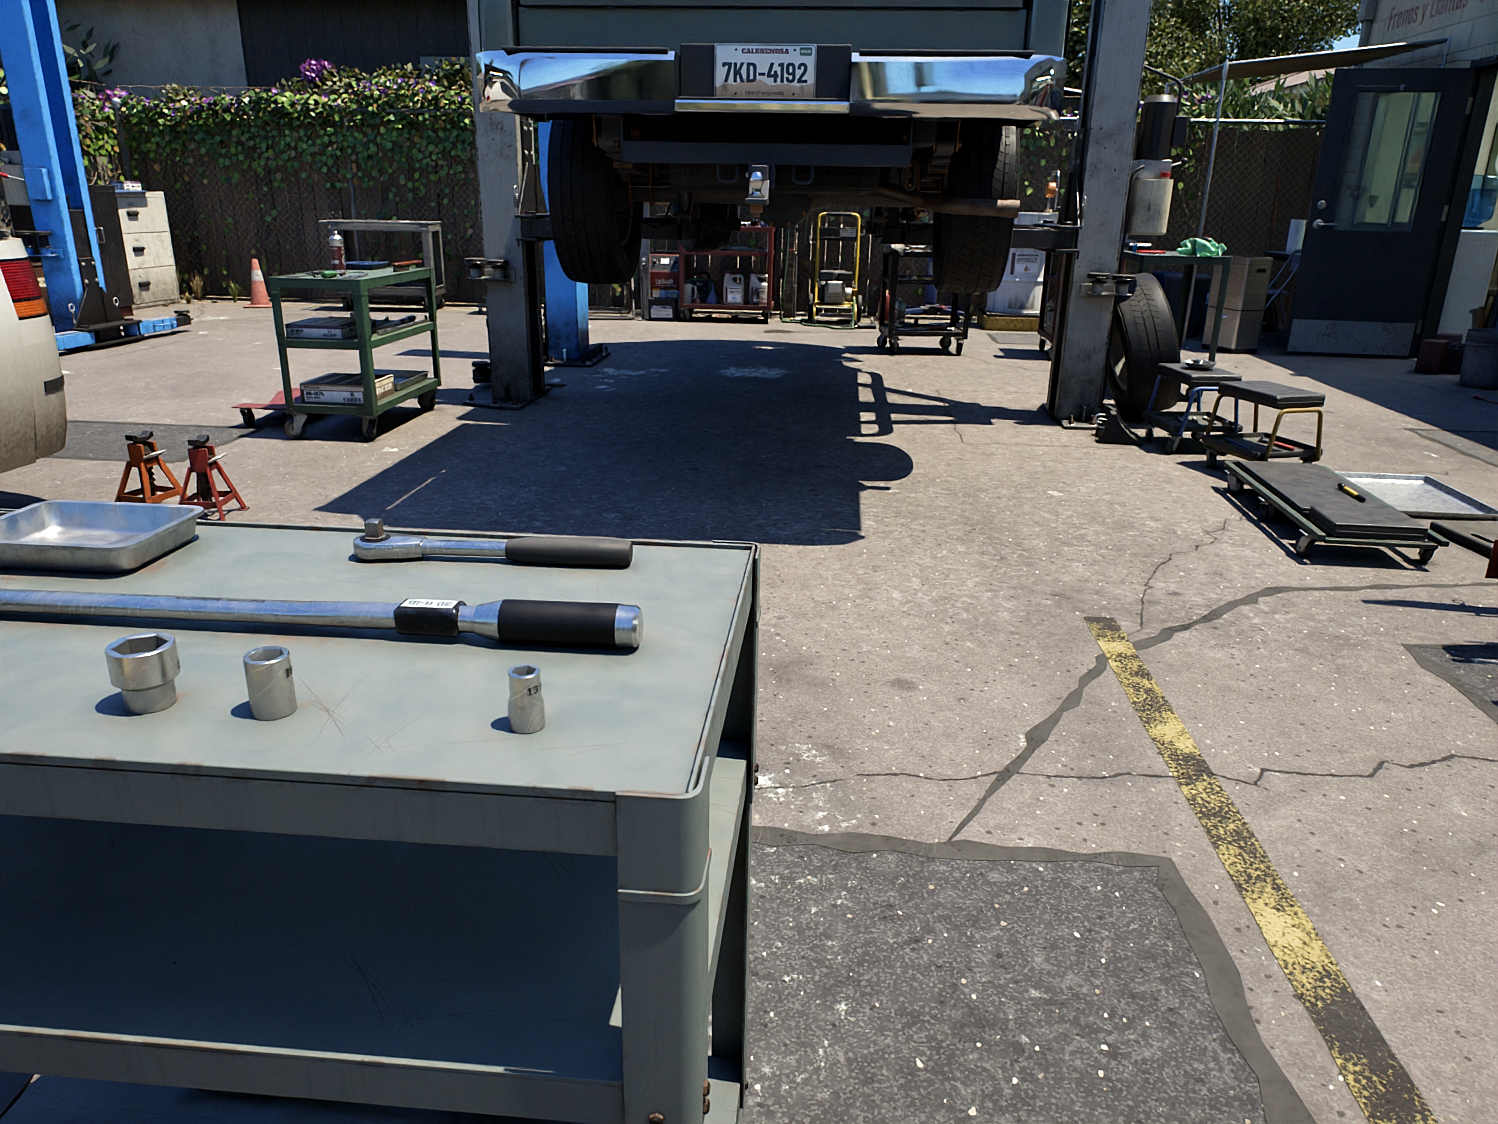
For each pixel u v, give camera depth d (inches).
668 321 387.47
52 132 282.47
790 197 165.33
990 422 221.41
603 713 27.29
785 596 122.82
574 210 162.14
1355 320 324.49
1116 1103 54.49
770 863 73.58
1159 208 207.05
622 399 238.75
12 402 132.75
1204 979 63.33
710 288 393.25
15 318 132.40
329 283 183.98
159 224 403.98
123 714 26.77
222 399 230.34
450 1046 27.28
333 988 29.18
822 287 384.52
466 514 151.69
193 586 35.41
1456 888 72.27
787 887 71.06
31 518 39.62
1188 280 264.69
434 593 35.20
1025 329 376.96
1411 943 66.77
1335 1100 54.93
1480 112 303.39
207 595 34.66
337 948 30.72
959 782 84.27
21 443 135.73
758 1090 54.88
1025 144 384.77
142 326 314.37
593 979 29.70
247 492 160.57
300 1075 27.15
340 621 31.37
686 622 33.20
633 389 251.23
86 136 406.39
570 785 23.57
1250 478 162.18
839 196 170.47
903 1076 55.92
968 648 109.50
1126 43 198.01
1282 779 85.60
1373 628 116.69
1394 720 95.81
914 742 90.34
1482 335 270.80
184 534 39.15
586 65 121.73
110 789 24.61
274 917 31.97
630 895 23.99
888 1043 58.09
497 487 165.83
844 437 204.99
